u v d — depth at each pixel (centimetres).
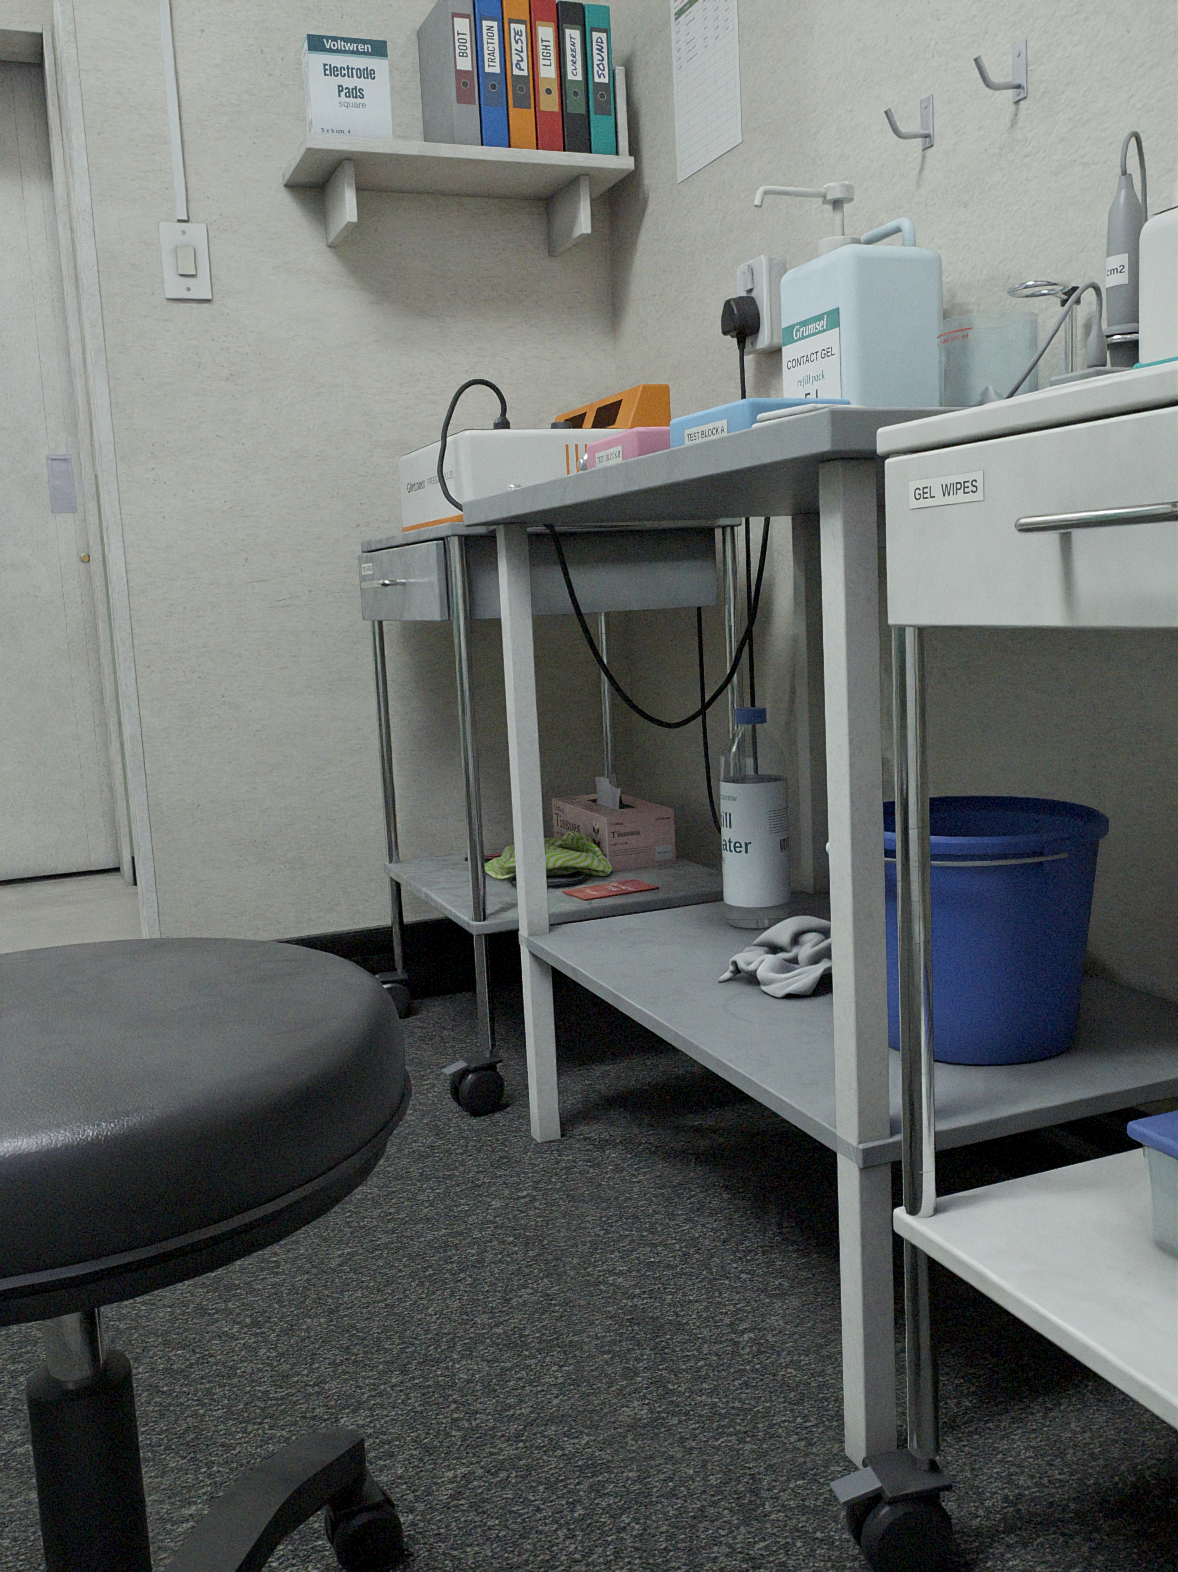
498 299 236.5
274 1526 85.9
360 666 234.6
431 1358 128.2
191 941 81.1
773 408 122.0
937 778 169.7
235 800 229.3
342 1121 60.5
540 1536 103.3
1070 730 147.2
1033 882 115.8
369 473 231.7
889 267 148.7
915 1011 92.2
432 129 223.2
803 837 188.6
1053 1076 116.6
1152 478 66.1
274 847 232.5
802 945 152.7
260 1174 56.6
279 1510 86.5
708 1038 130.8
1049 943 117.7
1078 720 145.9
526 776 170.6
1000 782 158.7
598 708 251.4
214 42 215.7
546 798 249.6
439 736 241.0
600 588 188.8
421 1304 138.0
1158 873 137.5
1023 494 74.6
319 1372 126.8
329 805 235.2
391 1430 117.4
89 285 212.6
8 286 350.6
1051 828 131.1
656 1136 177.0
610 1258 145.5
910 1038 92.6
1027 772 154.2
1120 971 143.7
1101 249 136.5
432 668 239.2
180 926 228.2
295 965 74.4
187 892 228.1
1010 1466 108.6
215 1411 121.5
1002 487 76.1
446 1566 100.6
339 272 226.4
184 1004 67.8
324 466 228.8
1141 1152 102.7
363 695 235.3
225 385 221.7
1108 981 142.2
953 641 164.2
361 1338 132.3
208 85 216.0
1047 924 117.2
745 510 165.8
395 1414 119.7
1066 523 66.5
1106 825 119.6
